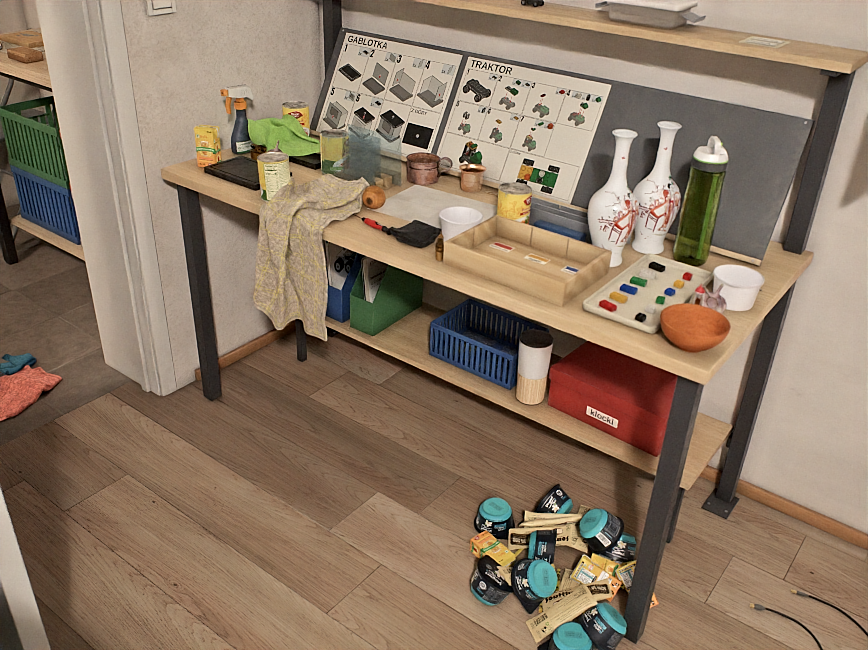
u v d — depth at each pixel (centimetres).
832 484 206.4
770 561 201.6
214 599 185.4
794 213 179.2
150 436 235.3
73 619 178.9
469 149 214.7
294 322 287.9
